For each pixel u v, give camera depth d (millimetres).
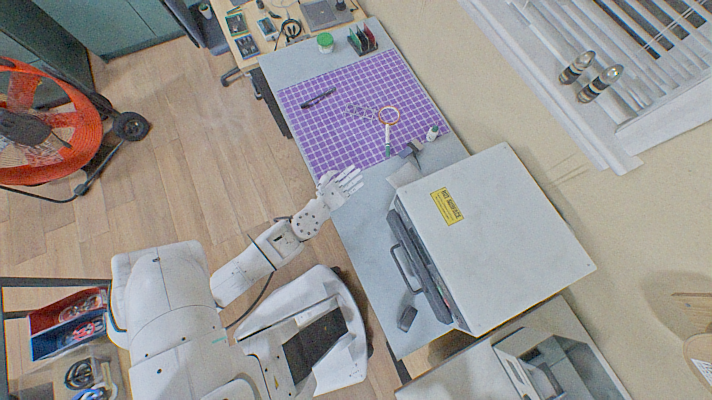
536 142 726
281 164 1841
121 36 1964
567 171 676
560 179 705
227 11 1282
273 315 1190
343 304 1281
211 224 1701
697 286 522
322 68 1105
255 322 1180
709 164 433
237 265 602
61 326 1174
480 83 824
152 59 2116
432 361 1325
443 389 784
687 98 417
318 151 982
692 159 449
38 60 1654
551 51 594
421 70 1098
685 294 539
